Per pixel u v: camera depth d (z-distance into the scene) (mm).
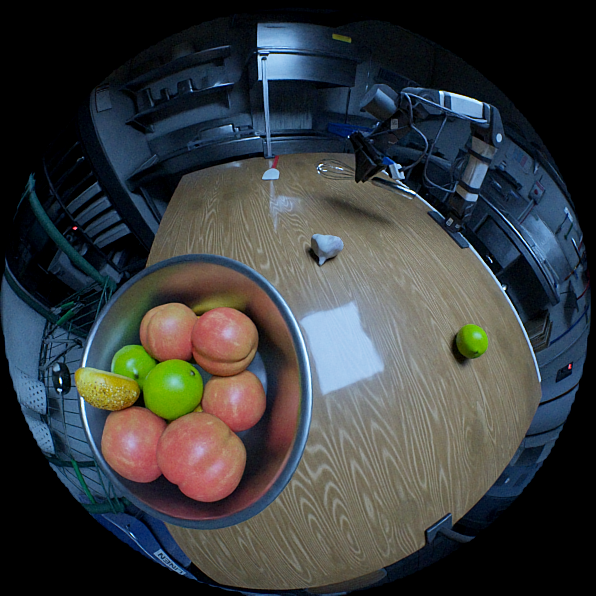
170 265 187
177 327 166
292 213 447
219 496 77
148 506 55
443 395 220
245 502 79
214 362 158
